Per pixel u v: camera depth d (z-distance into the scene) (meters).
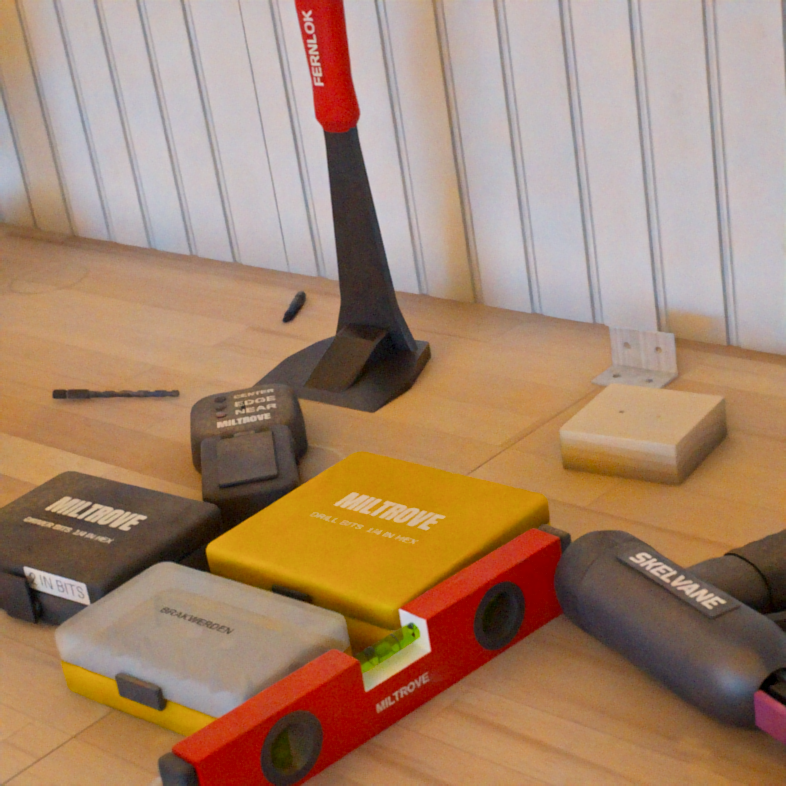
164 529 0.900
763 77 1.002
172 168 1.390
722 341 1.096
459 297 1.234
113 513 0.925
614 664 0.790
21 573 0.892
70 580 0.867
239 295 1.313
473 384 1.098
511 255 1.185
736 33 1.002
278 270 1.353
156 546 0.885
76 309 1.338
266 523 0.889
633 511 0.917
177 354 1.221
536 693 0.778
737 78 1.013
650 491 0.935
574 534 0.904
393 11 1.167
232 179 1.346
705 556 0.865
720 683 0.709
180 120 1.358
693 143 1.051
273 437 0.991
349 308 1.152
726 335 1.093
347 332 1.146
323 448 1.044
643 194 1.091
